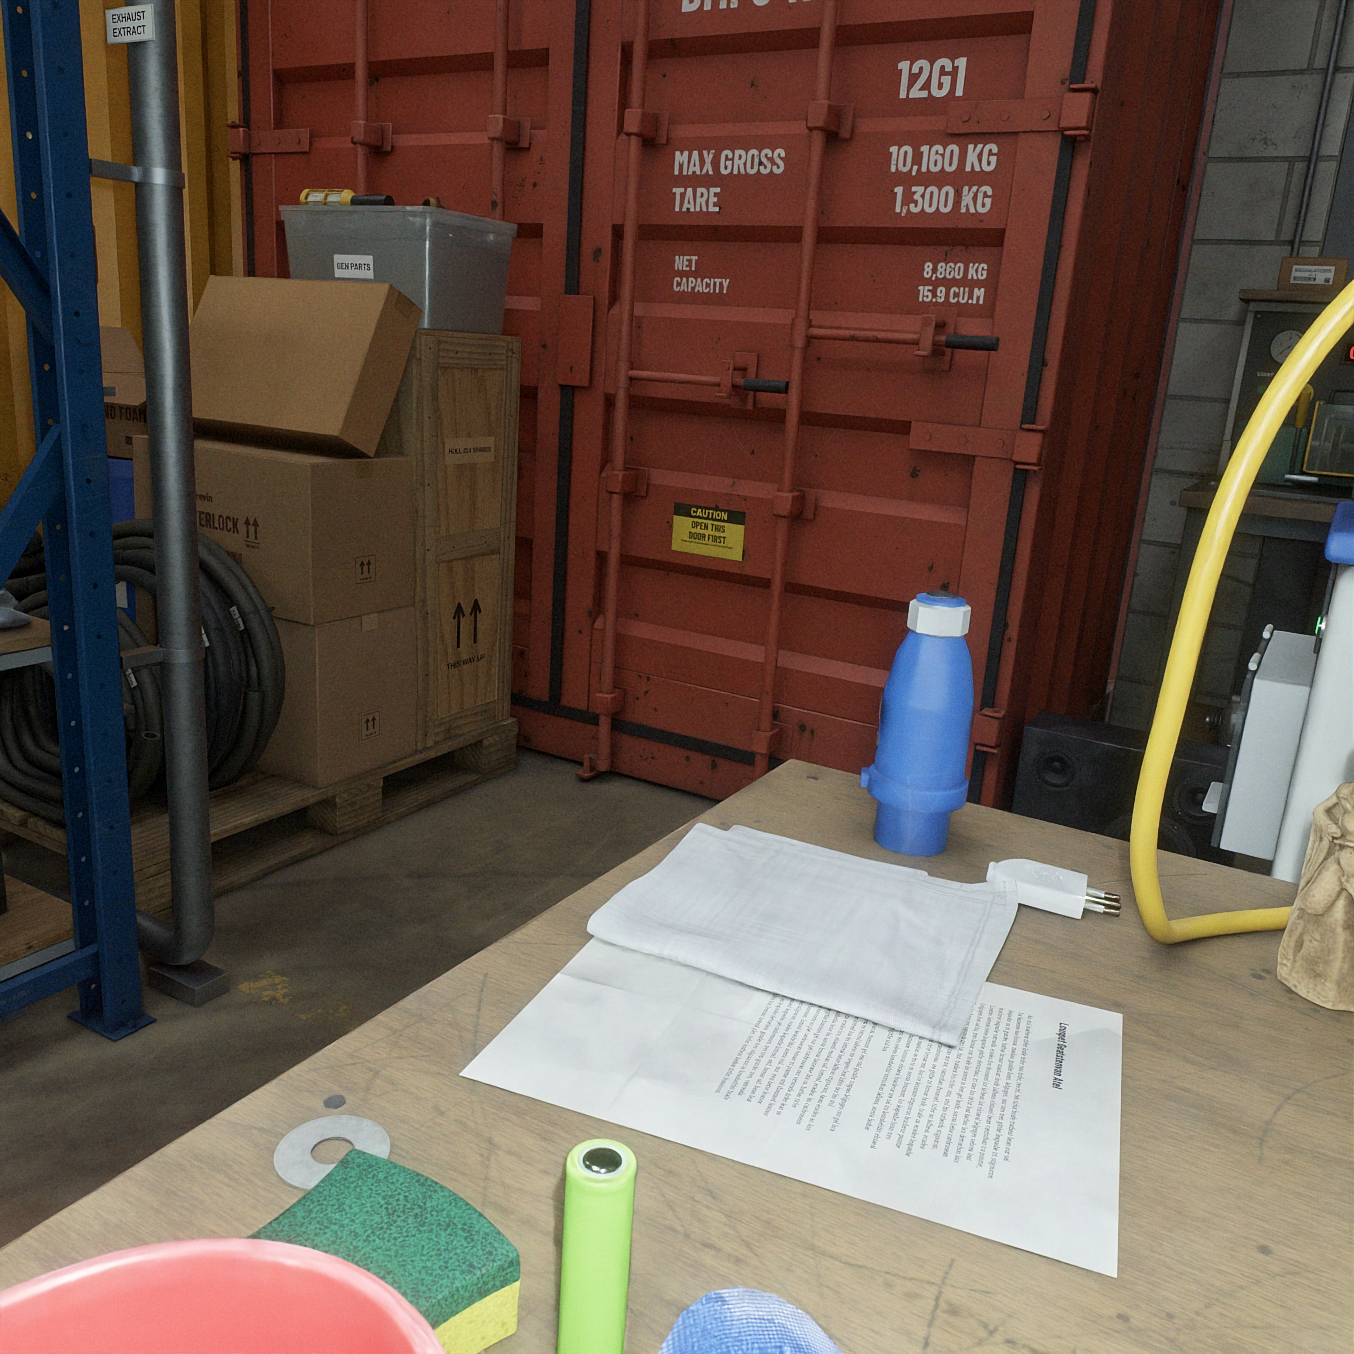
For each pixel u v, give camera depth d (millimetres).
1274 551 3409
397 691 2705
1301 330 3133
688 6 2622
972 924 587
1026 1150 422
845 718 2778
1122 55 2345
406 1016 479
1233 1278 369
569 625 3129
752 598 2875
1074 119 2239
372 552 2557
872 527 2649
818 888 610
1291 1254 381
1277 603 3432
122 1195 371
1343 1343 347
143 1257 225
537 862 2601
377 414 2493
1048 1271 367
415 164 3087
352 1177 347
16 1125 1651
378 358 2464
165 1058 1823
